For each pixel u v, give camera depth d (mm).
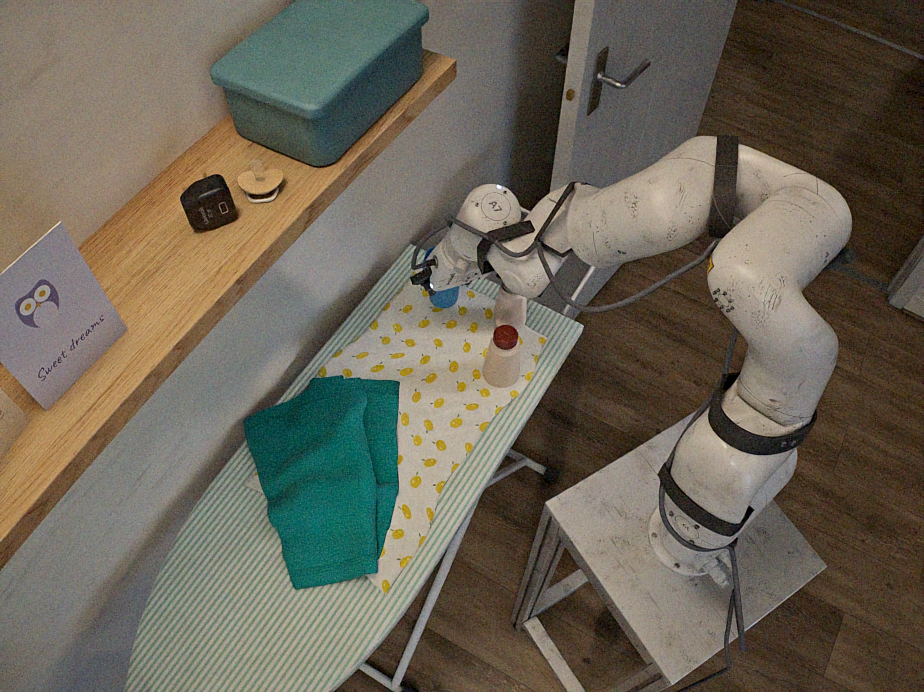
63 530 865
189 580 985
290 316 1159
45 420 592
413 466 1089
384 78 776
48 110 601
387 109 816
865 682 1670
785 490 1982
